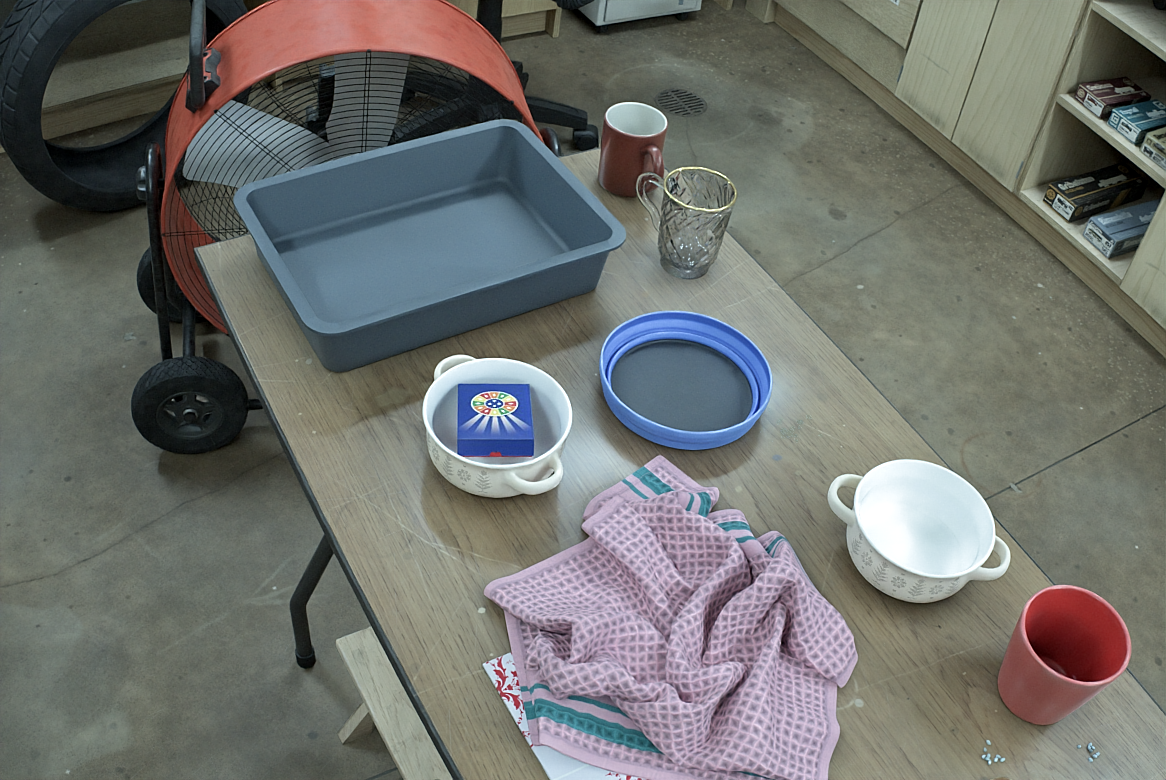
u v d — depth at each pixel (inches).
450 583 40.35
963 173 117.32
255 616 71.29
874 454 47.19
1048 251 110.06
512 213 55.13
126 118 107.44
